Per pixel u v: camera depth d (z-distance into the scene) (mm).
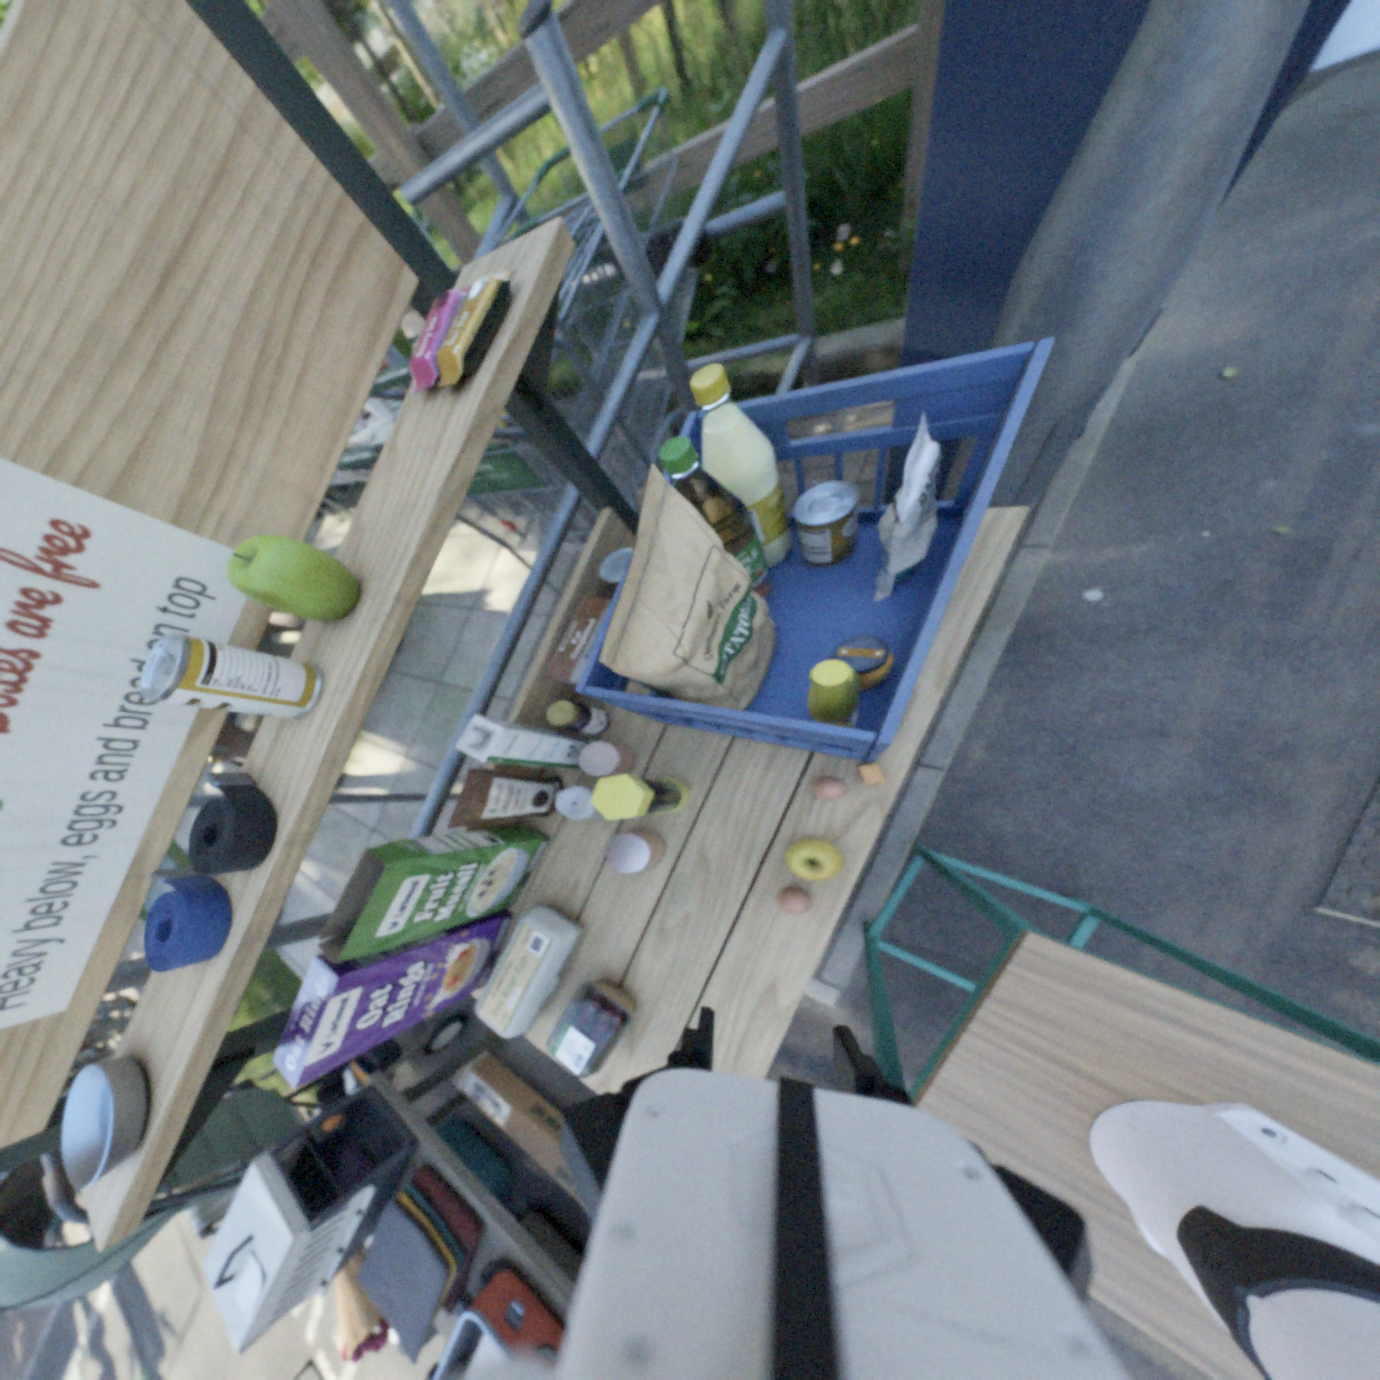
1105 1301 356
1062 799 1044
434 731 2188
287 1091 2155
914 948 1118
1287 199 1071
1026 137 468
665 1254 80
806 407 414
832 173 1457
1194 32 272
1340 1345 217
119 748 317
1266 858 883
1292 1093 334
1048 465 608
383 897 486
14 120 207
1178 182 328
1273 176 1092
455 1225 1021
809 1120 113
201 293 270
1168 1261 346
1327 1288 236
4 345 226
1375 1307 227
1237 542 992
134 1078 336
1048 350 315
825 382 1566
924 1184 97
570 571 1967
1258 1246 260
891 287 1405
